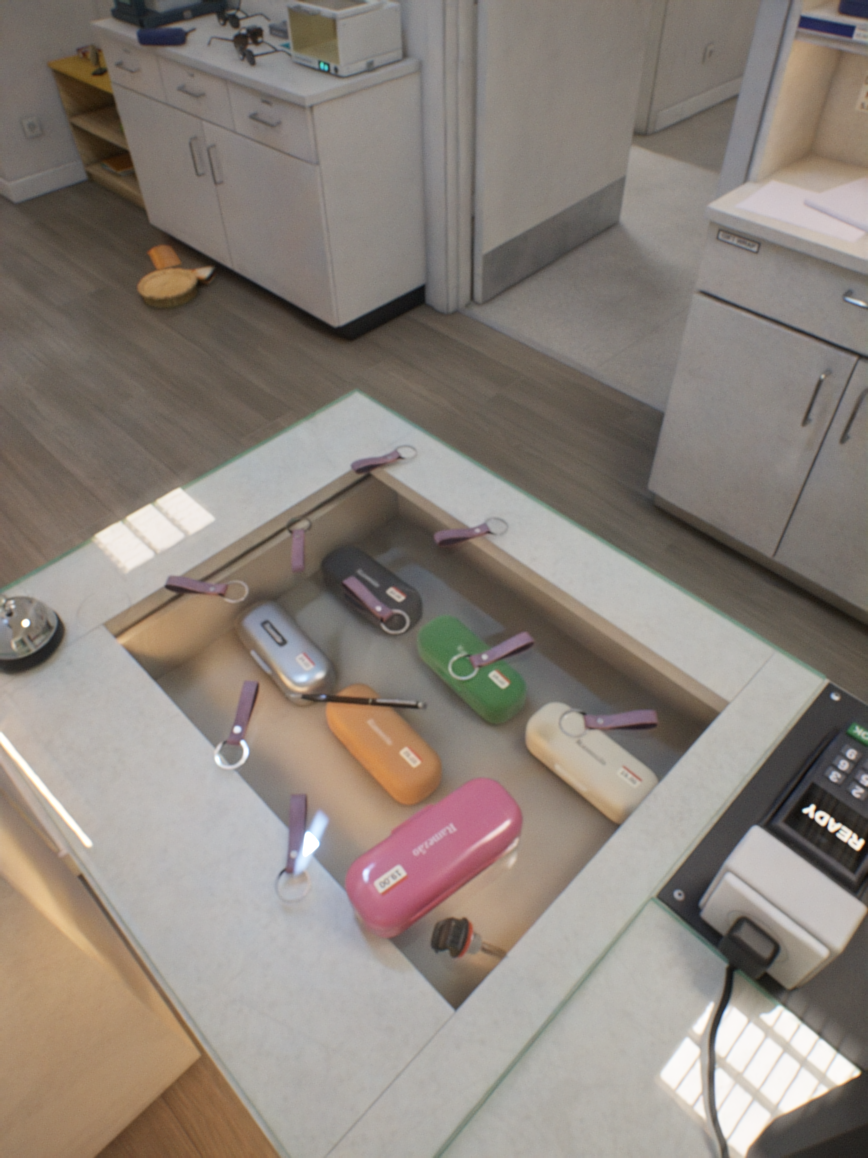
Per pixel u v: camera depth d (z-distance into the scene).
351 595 0.912
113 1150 1.326
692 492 2.148
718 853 0.706
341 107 2.431
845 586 1.952
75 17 3.710
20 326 3.136
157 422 2.689
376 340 3.005
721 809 0.738
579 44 2.818
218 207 3.031
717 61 4.480
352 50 2.388
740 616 2.070
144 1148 1.327
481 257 3.012
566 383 2.789
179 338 3.047
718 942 0.655
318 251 2.713
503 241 3.059
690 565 2.195
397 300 3.062
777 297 1.679
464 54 2.493
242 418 2.693
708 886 0.687
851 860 0.658
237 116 2.628
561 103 2.907
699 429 2.017
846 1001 0.623
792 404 1.789
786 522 1.977
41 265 3.482
